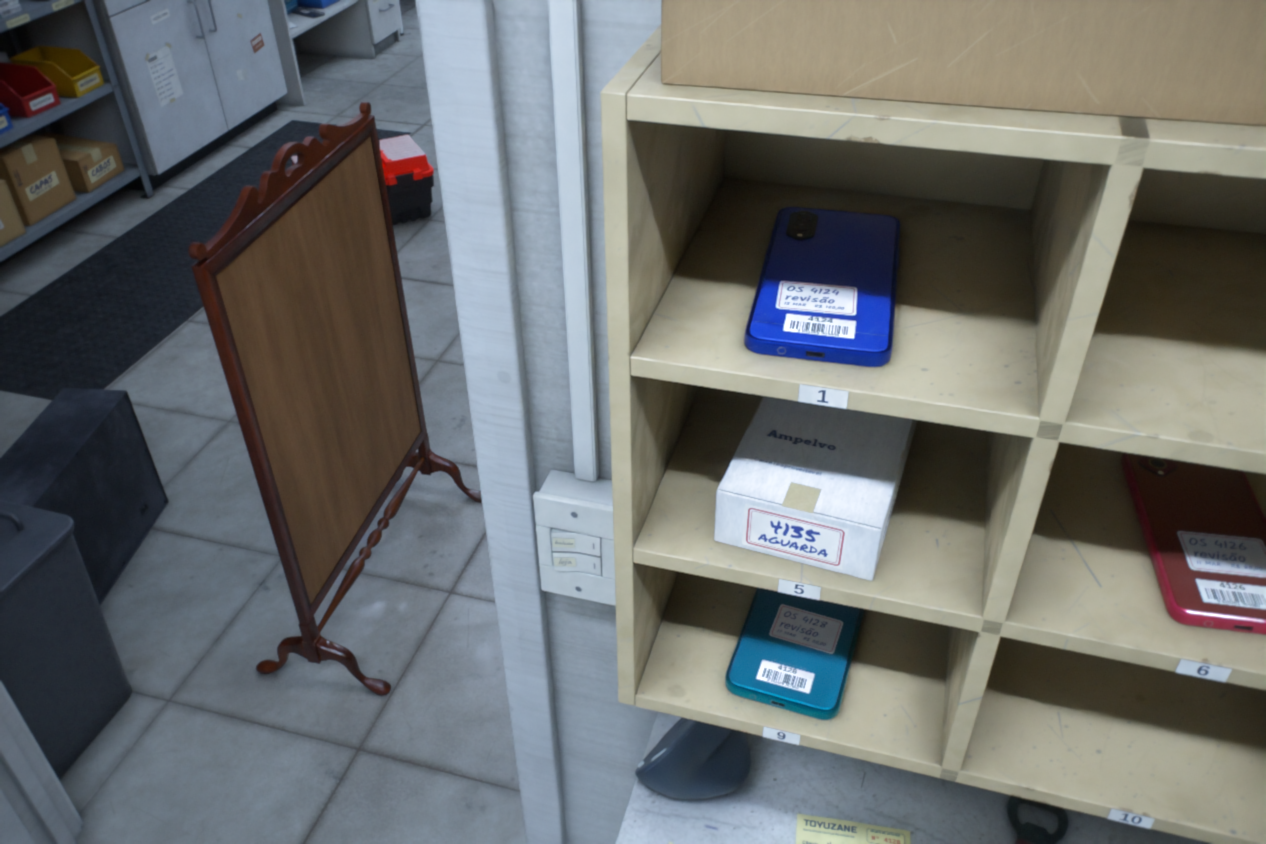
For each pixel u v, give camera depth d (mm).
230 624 2384
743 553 611
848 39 428
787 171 693
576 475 914
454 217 789
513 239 799
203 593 2463
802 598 754
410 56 5623
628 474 581
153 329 3409
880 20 420
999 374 515
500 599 1044
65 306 3534
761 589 761
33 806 1835
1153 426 480
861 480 601
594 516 890
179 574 2515
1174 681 702
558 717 1154
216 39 4407
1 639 1846
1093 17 401
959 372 517
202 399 3096
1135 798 633
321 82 5308
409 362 2475
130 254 3829
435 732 2140
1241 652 548
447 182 773
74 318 3469
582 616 1040
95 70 3877
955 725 625
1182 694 694
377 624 2378
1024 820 984
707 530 627
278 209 1824
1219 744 663
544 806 1245
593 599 954
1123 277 591
